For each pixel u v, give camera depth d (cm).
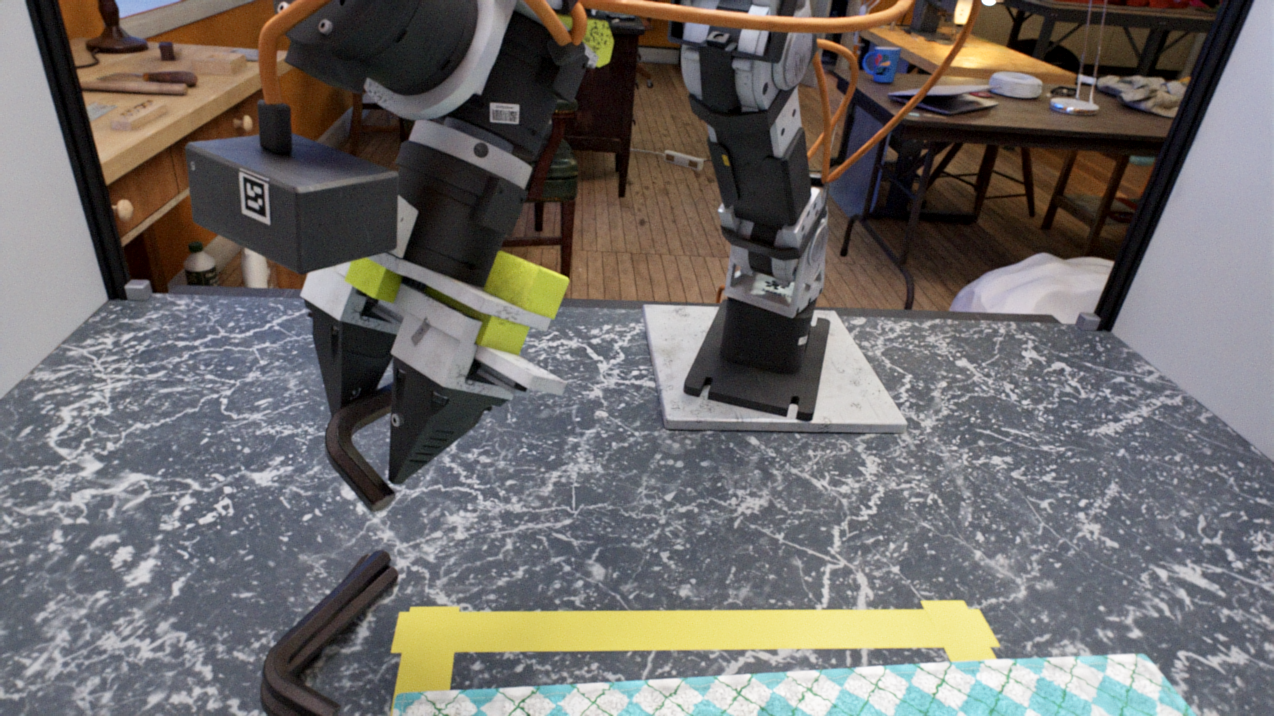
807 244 72.6
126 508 60.9
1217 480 74.7
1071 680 53.0
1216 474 75.5
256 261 200.3
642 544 61.7
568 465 69.4
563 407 77.0
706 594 57.7
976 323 99.9
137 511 60.7
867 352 91.2
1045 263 243.5
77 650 49.8
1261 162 80.2
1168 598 60.9
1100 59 793.2
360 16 27.6
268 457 67.3
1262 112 80.2
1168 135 89.7
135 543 57.9
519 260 35.3
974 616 57.8
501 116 35.4
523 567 58.7
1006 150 507.2
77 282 82.7
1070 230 383.2
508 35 34.7
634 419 76.2
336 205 28.4
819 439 75.6
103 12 177.4
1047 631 57.1
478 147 35.4
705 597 57.5
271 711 44.7
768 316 78.4
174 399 73.4
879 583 60.0
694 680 50.8
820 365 83.1
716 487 68.3
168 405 72.6
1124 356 95.2
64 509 60.3
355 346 39.9
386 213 30.5
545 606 55.7
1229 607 60.5
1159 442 79.6
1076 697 51.9
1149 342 94.4
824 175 73.5
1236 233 82.9
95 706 46.7
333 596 51.0
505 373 32.5
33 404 71.2
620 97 353.2
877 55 275.8
